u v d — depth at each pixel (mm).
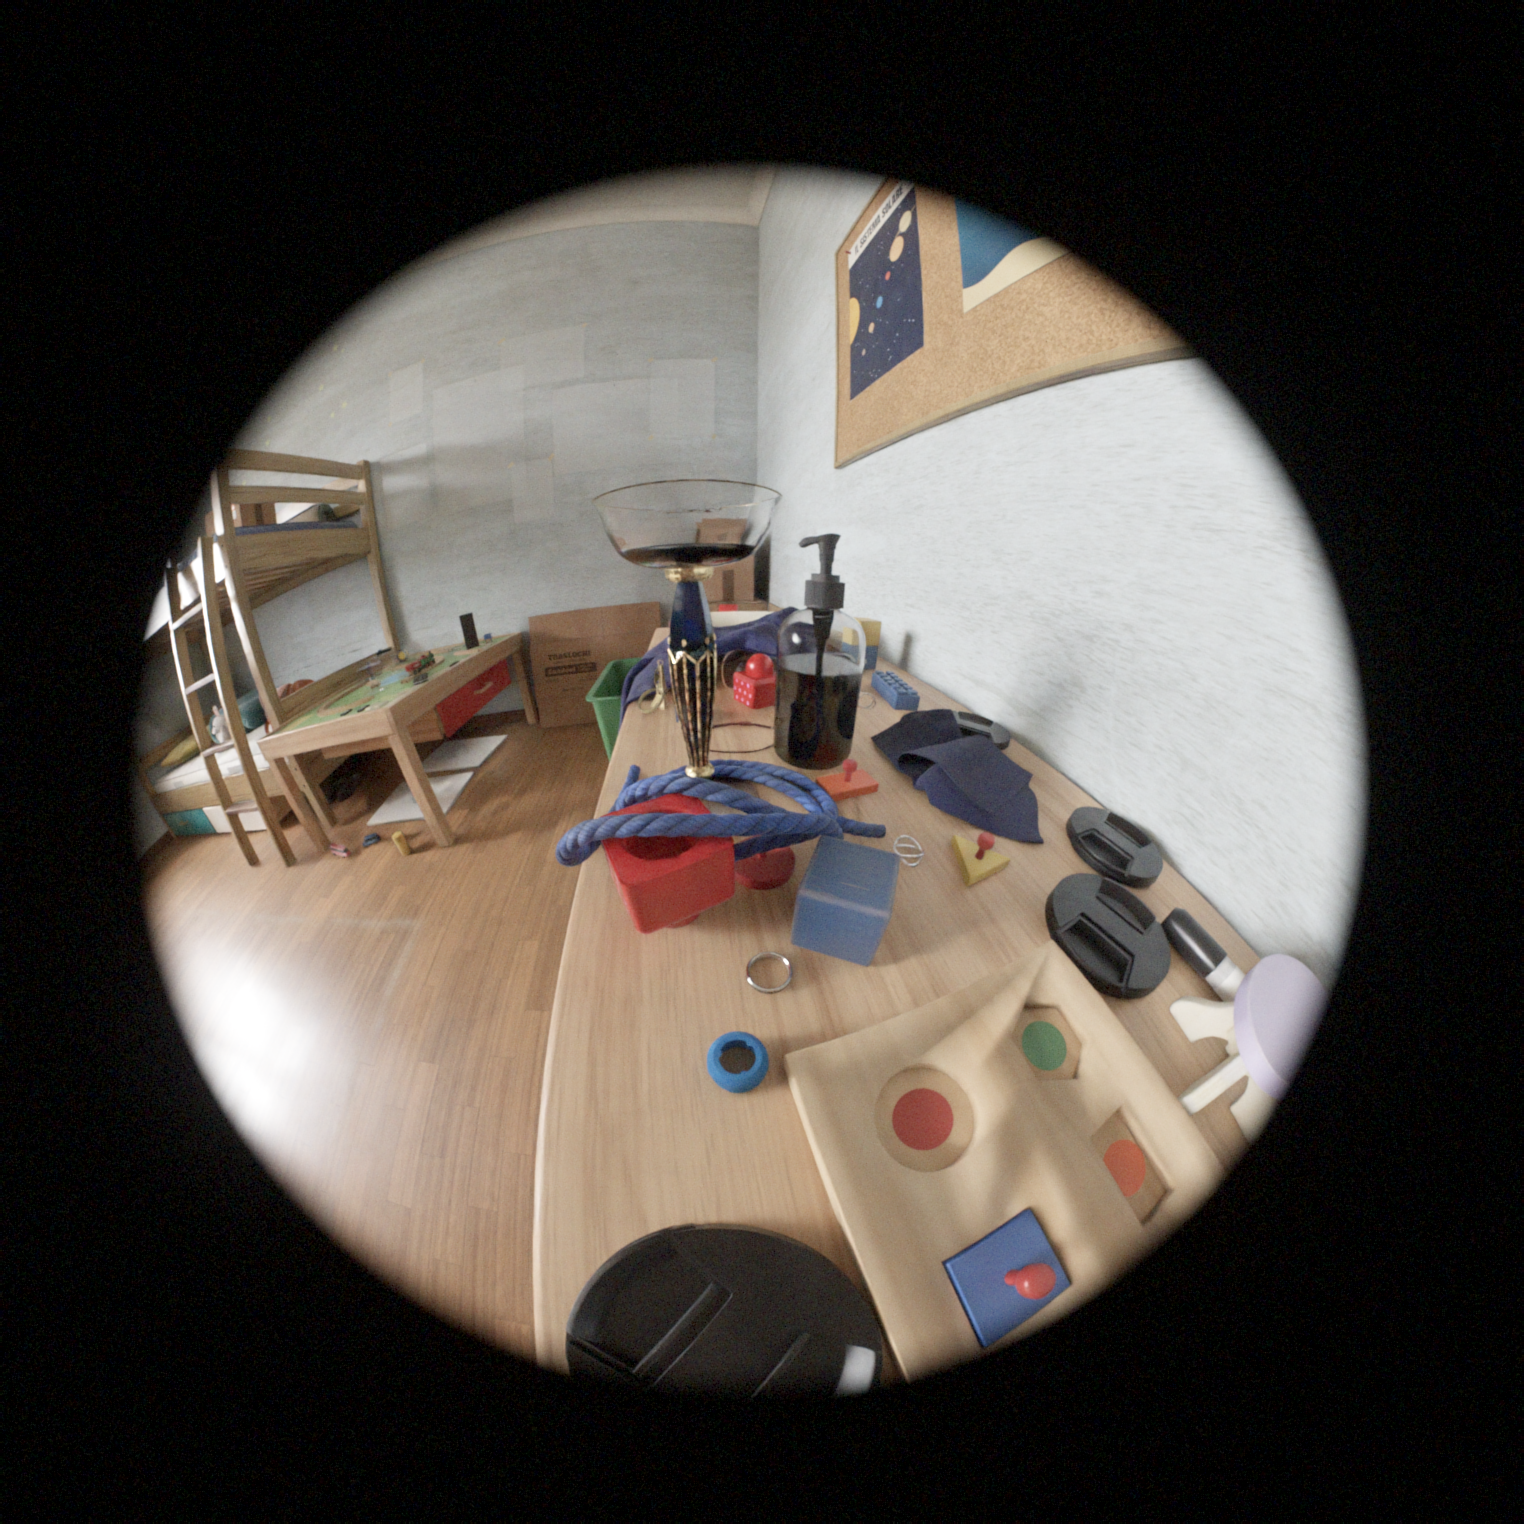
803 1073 111
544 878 975
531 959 754
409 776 898
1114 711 253
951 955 161
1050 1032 115
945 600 478
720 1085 110
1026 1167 69
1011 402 250
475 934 789
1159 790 213
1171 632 182
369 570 1281
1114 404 146
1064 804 267
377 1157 301
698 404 1258
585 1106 104
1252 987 59
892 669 596
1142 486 162
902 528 540
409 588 1411
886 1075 108
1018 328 178
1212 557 128
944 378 314
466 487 1235
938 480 420
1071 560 263
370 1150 305
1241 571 109
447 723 1076
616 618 1717
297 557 754
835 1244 65
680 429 1317
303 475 833
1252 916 122
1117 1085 82
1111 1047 96
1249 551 98
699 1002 146
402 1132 361
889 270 280
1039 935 164
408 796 1276
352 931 711
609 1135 96
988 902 187
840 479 717
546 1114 98
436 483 1173
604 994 145
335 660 1454
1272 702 109
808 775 303
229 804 706
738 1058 125
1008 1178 68
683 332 1027
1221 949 106
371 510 1099
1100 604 245
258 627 1136
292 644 1294
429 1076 473
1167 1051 91
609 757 756
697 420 1303
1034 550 304
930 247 190
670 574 180
